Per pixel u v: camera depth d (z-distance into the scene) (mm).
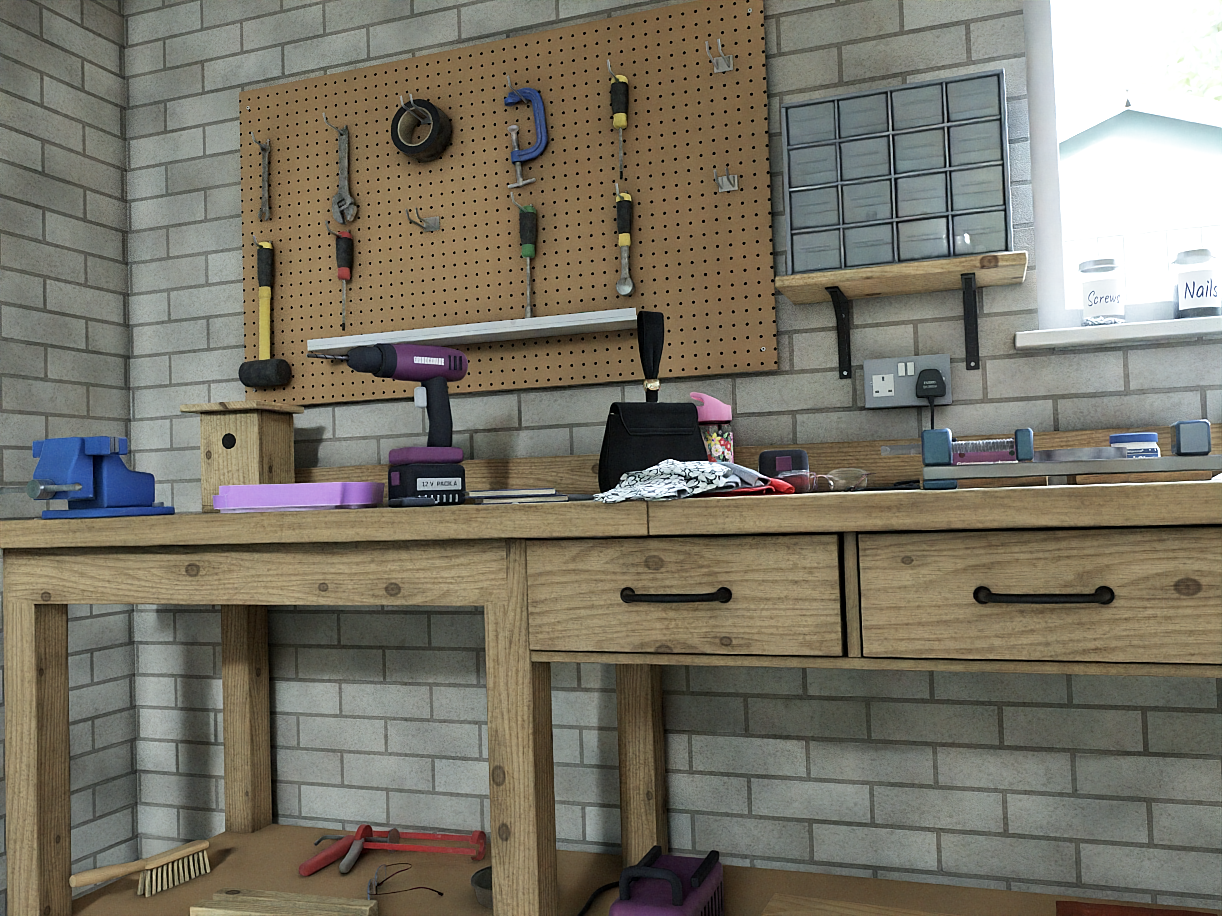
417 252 2185
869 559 1248
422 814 2174
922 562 1227
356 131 2244
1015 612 1191
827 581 1264
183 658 2396
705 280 1970
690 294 1979
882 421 1874
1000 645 1195
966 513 1178
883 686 1862
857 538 1280
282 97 2312
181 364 2418
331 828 2249
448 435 1751
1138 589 1148
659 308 2000
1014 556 1192
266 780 2247
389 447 2222
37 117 2257
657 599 1290
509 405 2128
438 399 1742
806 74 1935
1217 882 1677
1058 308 1833
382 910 1754
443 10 2202
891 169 1720
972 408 1822
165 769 2406
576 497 1825
